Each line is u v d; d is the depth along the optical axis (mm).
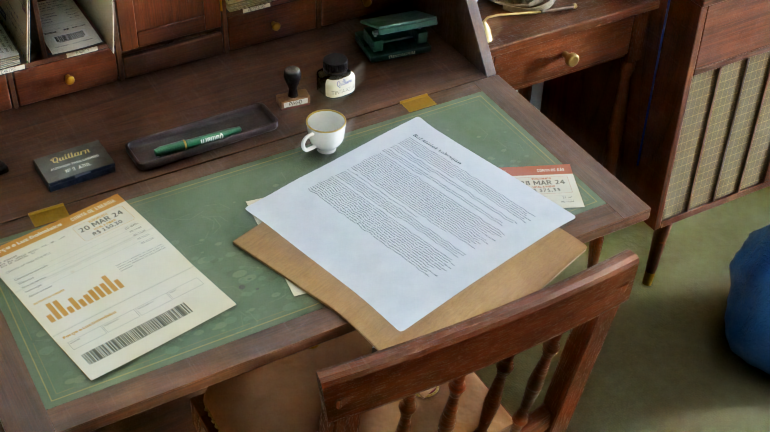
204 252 1602
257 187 1714
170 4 1892
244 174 1737
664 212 2525
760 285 2393
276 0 1987
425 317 1521
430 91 1916
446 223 1650
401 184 1716
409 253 1595
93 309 1511
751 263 2430
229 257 1595
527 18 2153
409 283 1551
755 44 2339
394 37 2013
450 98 1901
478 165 1760
